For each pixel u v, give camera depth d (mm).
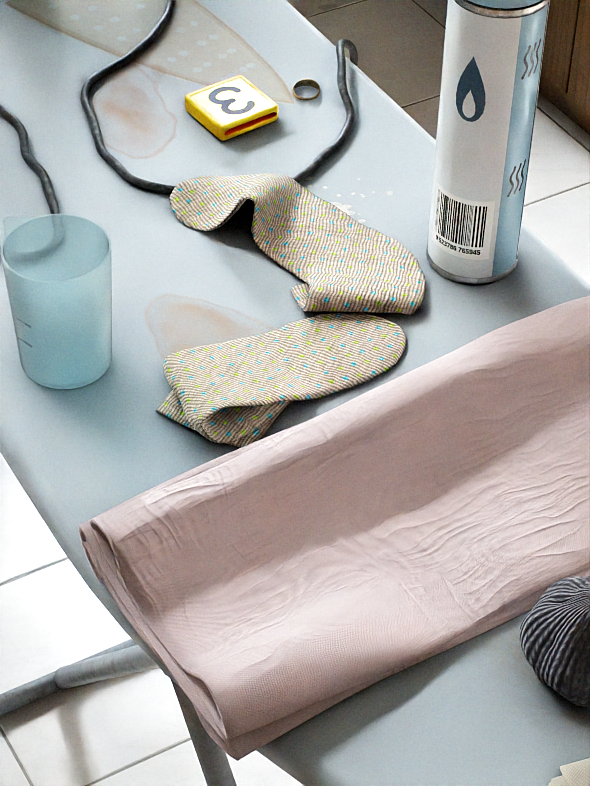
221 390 1022
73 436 1018
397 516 968
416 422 993
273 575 936
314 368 1057
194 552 937
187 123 1243
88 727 1965
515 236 1110
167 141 1227
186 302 1104
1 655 2036
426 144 1230
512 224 1099
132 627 928
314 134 1236
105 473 997
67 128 1236
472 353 1024
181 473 998
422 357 1072
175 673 894
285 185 1174
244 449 981
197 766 1931
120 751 1943
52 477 994
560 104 2838
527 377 1030
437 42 2986
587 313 1068
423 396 995
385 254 1134
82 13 1345
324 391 1044
